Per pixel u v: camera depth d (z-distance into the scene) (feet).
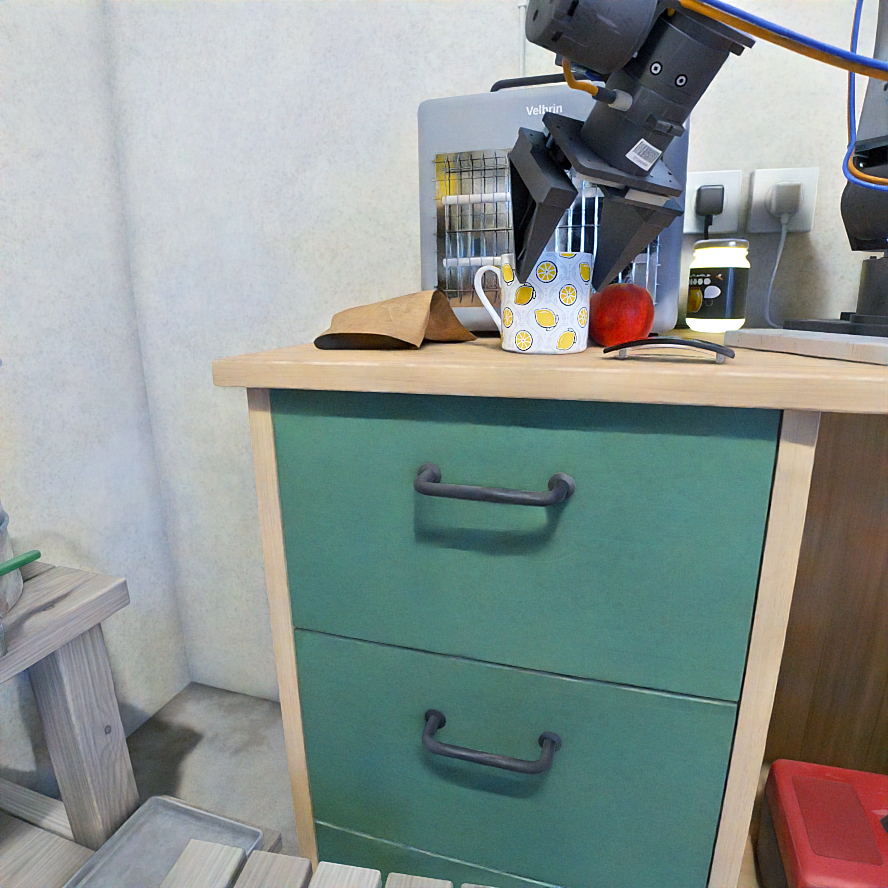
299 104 3.244
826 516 2.920
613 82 1.264
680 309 2.922
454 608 1.680
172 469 4.186
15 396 3.162
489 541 1.594
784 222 2.544
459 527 1.611
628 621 1.530
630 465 1.428
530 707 1.687
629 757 1.631
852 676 3.073
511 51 2.854
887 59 1.435
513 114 2.025
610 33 1.098
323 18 3.084
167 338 3.914
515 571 1.593
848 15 2.408
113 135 3.639
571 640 1.594
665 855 1.678
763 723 1.490
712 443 1.357
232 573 4.258
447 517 1.614
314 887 1.547
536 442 1.485
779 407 1.236
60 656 1.967
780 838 2.375
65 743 2.078
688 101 1.227
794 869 2.170
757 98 2.594
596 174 1.304
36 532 3.332
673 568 1.459
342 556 1.753
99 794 2.143
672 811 1.633
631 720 1.600
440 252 2.218
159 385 4.034
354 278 3.405
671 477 1.405
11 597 1.917
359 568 1.745
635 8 1.073
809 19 2.455
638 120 1.256
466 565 1.634
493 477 1.544
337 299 3.470
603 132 1.310
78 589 2.071
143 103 3.535
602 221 1.642
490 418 1.506
